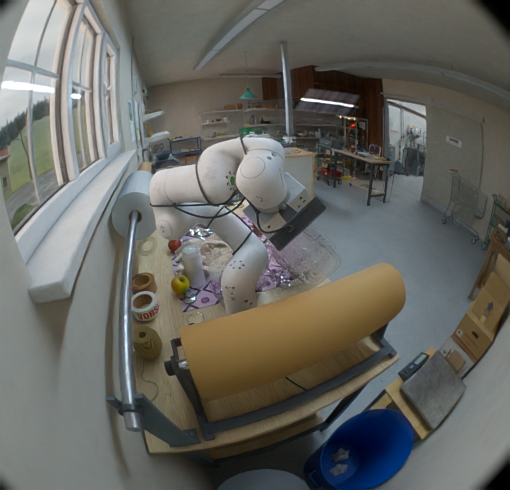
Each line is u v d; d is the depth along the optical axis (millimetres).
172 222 524
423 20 493
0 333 129
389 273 495
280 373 407
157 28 1488
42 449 79
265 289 895
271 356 386
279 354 389
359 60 2763
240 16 1303
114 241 884
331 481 659
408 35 989
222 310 819
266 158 394
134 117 2081
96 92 808
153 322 774
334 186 4498
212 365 363
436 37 644
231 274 536
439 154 3125
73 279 288
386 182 3629
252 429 449
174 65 3454
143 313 758
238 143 427
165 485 320
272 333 400
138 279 929
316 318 421
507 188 1591
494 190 1978
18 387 118
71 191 565
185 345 377
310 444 946
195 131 6404
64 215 472
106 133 980
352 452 815
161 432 322
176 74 4365
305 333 407
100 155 989
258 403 516
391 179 5270
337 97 4456
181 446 399
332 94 4388
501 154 1489
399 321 1648
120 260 925
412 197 4160
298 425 917
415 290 1921
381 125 4478
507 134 1090
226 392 387
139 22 1187
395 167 5742
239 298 552
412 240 2711
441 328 1440
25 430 76
